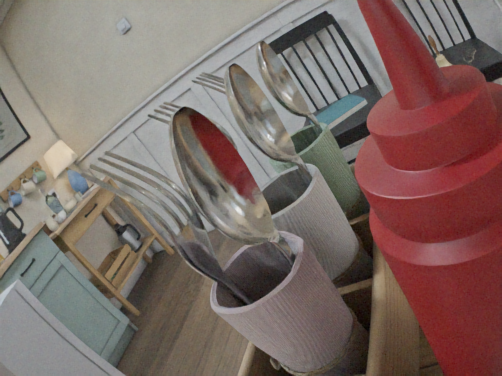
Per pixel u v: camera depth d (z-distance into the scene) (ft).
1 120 6.706
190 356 4.975
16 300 2.908
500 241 0.187
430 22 4.553
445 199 0.193
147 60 6.541
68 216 6.587
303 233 0.630
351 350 0.530
